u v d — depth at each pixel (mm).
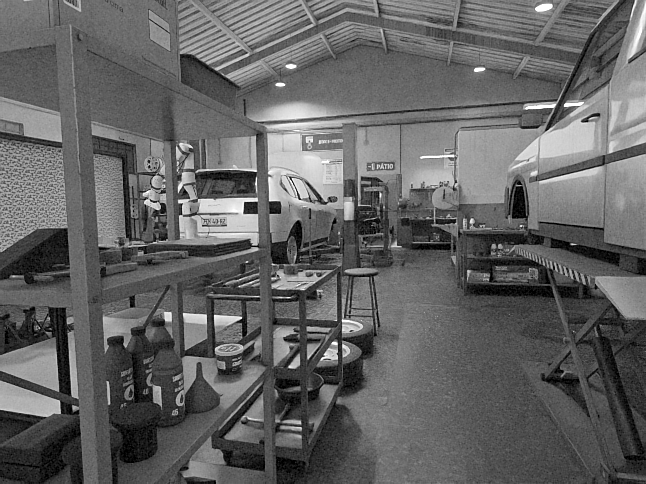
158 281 926
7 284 833
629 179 1645
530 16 8441
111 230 3817
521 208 4141
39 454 908
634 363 2086
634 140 1613
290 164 8900
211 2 8607
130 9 926
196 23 9157
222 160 14111
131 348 1281
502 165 5825
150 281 899
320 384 2355
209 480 1556
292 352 2024
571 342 2209
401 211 12948
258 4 9216
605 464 1789
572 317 2285
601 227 1926
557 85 11470
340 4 10208
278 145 13581
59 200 3294
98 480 755
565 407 2394
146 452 1000
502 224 5886
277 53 10924
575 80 2581
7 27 759
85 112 723
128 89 962
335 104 13017
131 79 891
